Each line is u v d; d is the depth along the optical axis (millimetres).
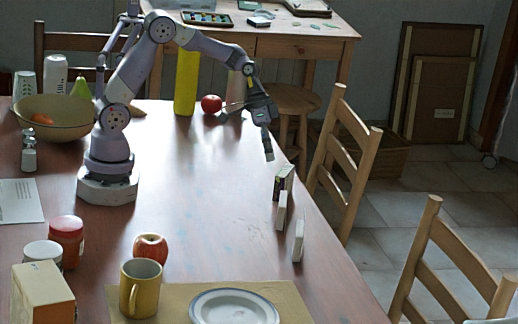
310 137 4652
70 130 2370
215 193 2276
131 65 2058
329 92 4636
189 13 3794
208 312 1787
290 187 2318
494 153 4497
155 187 2266
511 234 3941
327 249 2088
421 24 4565
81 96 2610
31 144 2223
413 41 4587
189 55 2626
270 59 4345
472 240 3845
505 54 4527
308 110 3757
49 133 2365
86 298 1796
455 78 4682
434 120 4724
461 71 4678
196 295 1846
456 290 3462
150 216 2127
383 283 3439
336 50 3865
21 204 2103
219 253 2012
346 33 3848
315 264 2020
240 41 3744
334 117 2770
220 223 2137
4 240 1957
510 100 4377
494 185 4386
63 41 2987
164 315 1770
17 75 2551
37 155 2350
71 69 3022
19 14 4097
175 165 2395
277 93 3869
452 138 4782
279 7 4100
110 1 4166
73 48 3007
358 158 4166
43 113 2531
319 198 4025
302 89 3953
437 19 4600
